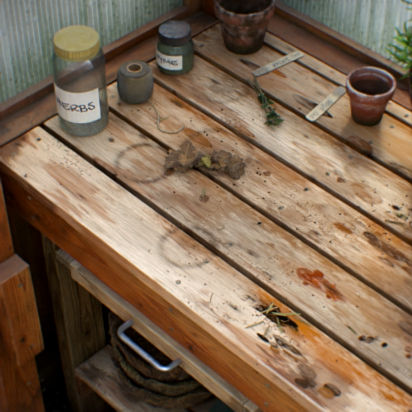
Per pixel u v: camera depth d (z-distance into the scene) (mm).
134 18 1880
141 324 1651
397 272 1494
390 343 1400
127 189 1637
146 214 1579
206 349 1487
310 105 1768
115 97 1785
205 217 1574
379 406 1326
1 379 1867
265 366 1374
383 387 1348
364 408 1324
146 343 1972
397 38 1403
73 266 1733
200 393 1889
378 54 1843
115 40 1872
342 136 1710
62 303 1908
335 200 1602
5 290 1679
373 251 1524
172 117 1746
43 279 2117
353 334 1412
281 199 1603
